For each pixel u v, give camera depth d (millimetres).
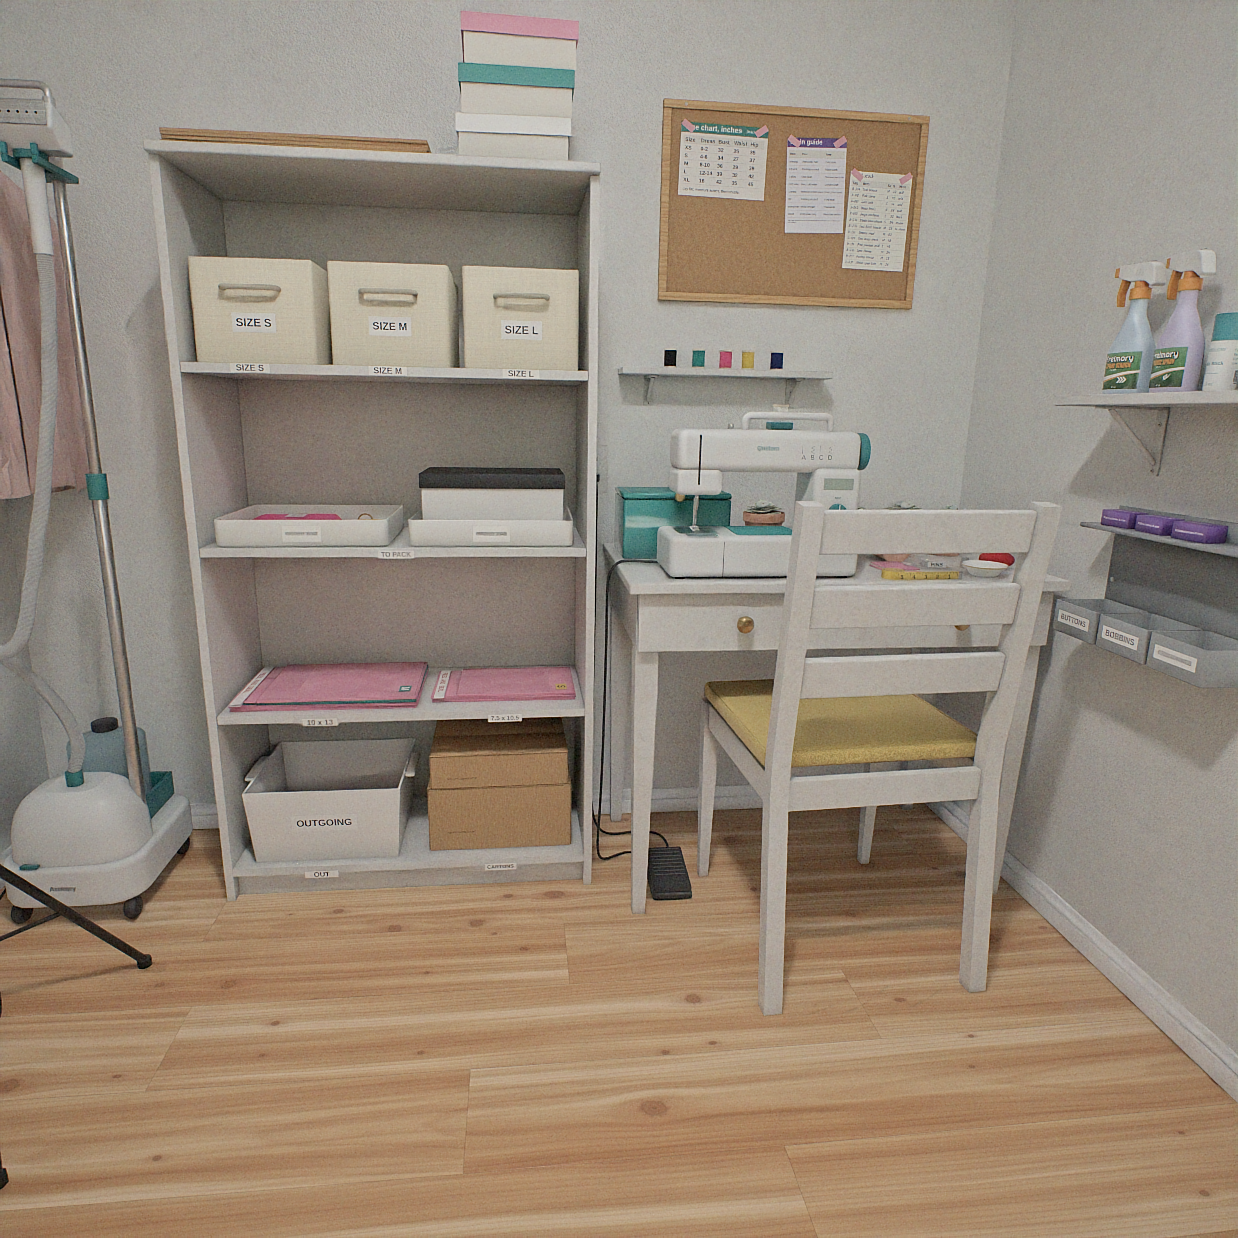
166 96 1691
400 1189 1122
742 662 2142
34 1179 1122
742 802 2230
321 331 1596
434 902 1786
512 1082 1307
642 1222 1082
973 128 1888
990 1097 1293
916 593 1328
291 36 1691
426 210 1785
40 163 1356
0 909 1728
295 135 1433
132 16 1650
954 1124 1242
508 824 1853
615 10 1747
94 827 1642
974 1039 1415
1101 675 1596
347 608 1974
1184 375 1300
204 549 1593
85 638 1935
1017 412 1857
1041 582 1351
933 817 2211
